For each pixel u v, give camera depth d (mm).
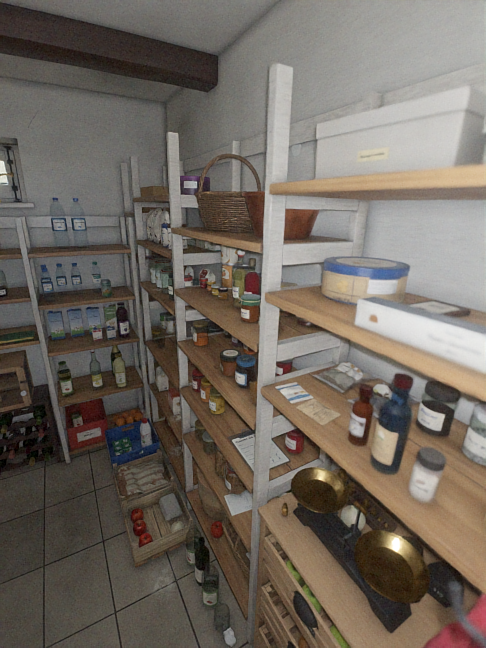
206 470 1538
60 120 1981
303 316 698
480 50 630
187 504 1970
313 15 986
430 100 488
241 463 1189
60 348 2115
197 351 1484
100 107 2064
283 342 921
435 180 415
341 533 859
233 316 1132
